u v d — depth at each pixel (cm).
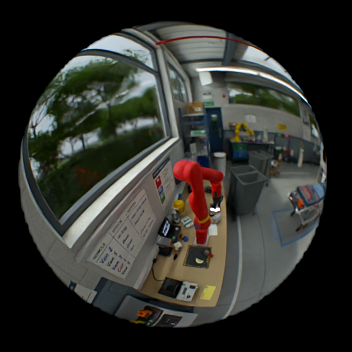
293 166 268.0
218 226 93.4
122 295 37.2
